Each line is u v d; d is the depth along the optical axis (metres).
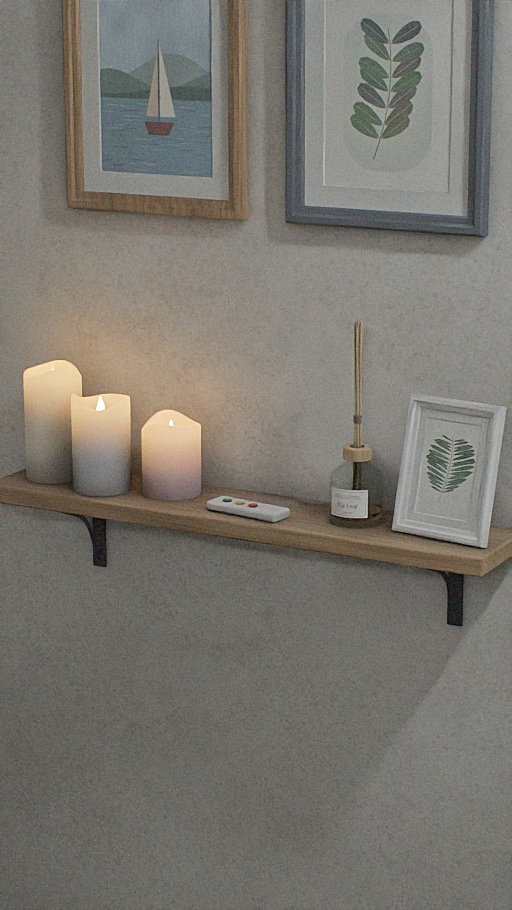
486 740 2.548
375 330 2.498
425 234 2.438
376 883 2.672
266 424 2.601
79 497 2.601
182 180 2.574
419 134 2.404
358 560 2.580
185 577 2.712
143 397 2.682
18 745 2.912
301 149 2.477
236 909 2.790
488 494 2.372
